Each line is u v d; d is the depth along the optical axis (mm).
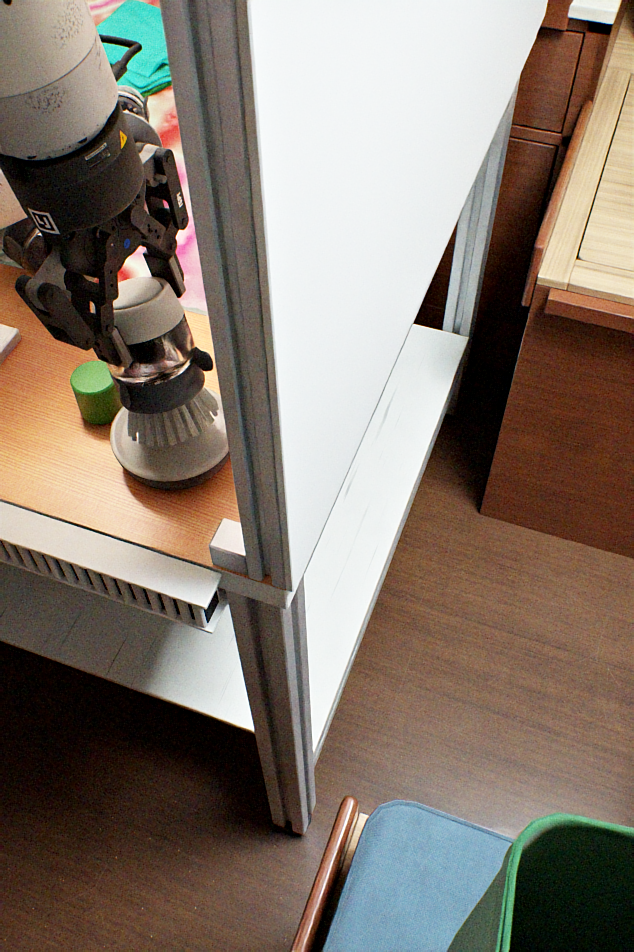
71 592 1233
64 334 546
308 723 982
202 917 1197
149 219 550
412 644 1433
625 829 338
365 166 493
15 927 1194
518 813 1271
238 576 641
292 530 571
